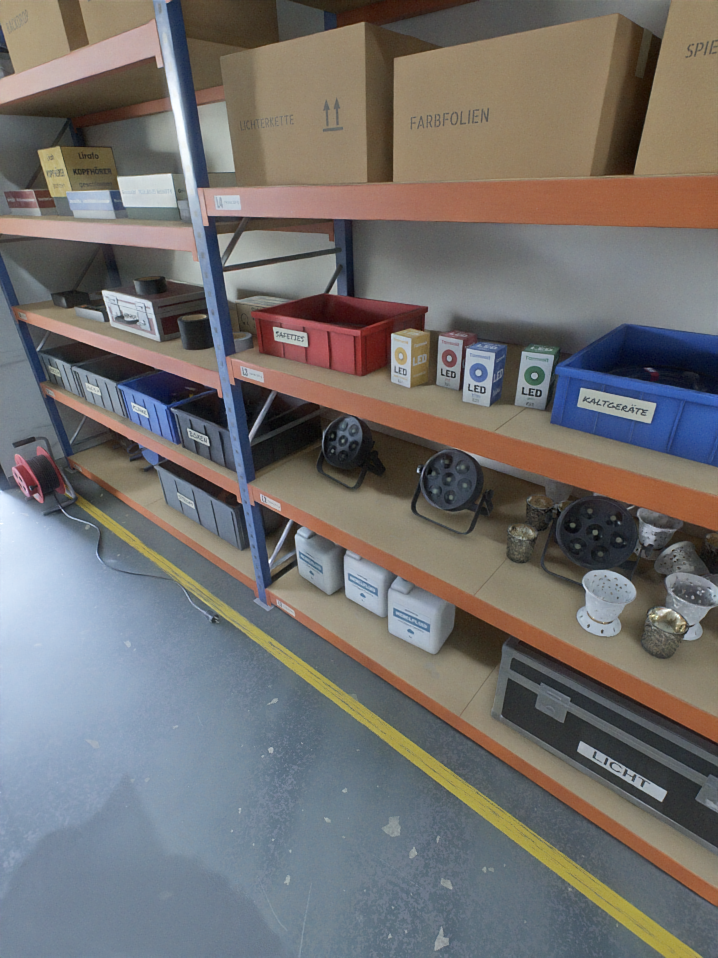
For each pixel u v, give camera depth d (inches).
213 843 50.79
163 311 71.92
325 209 40.68
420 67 35.95
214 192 48.29
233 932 44.64
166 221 62.68
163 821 52.68
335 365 52.41
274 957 43.12
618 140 33.76
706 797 43.21
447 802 53.47
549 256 53.15
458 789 54.55
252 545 73.54
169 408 76.15
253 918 45.45
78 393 98.58
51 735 61.35
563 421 39.32
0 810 54.08
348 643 67.35
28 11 60.91
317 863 49.04
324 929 44.70
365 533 56.88
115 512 103.08
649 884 46.83
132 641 73.68
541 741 53.83
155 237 57.70
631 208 27.45
